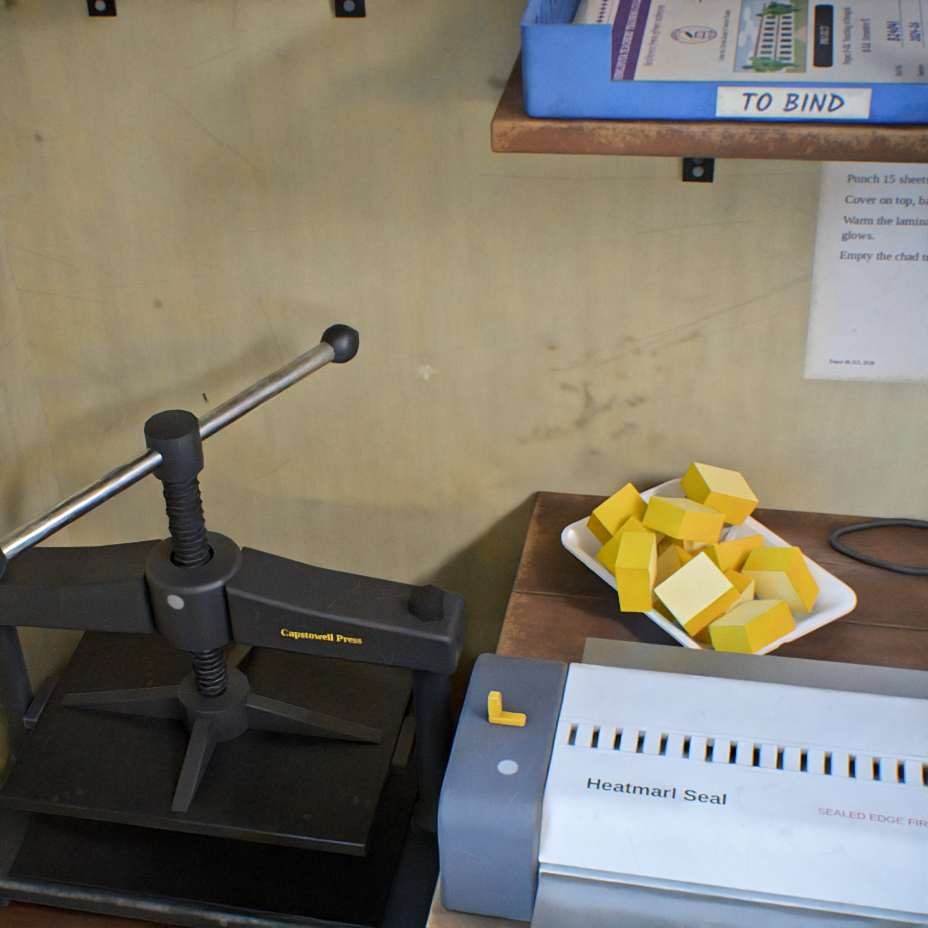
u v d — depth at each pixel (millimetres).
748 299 1398
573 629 1409
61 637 1768
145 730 1511
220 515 1692
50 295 1581
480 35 1321
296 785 1440
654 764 1130
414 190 1417
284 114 1406
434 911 1189
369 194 1430
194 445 1321
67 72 1434
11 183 1517
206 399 1606
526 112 1082
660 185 1357
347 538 1667
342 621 1364
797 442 1469
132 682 1563
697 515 1370
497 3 1302
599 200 1379
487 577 1651
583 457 1536
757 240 1364
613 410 1497
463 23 1318
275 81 1390
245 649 1566
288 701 1523
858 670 1249
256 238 1485
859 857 1064
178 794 1438
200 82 1408
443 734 1437
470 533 1623
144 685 1559
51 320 1599
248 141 1430
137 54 1407
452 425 1552
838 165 1309
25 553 1476
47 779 1474
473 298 1465
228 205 1472
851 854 1065
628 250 1399
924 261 1338
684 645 1333
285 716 1480
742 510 1430
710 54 1114
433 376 1525
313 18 1348
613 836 1106
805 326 1400
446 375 1521
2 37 1430
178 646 1417
